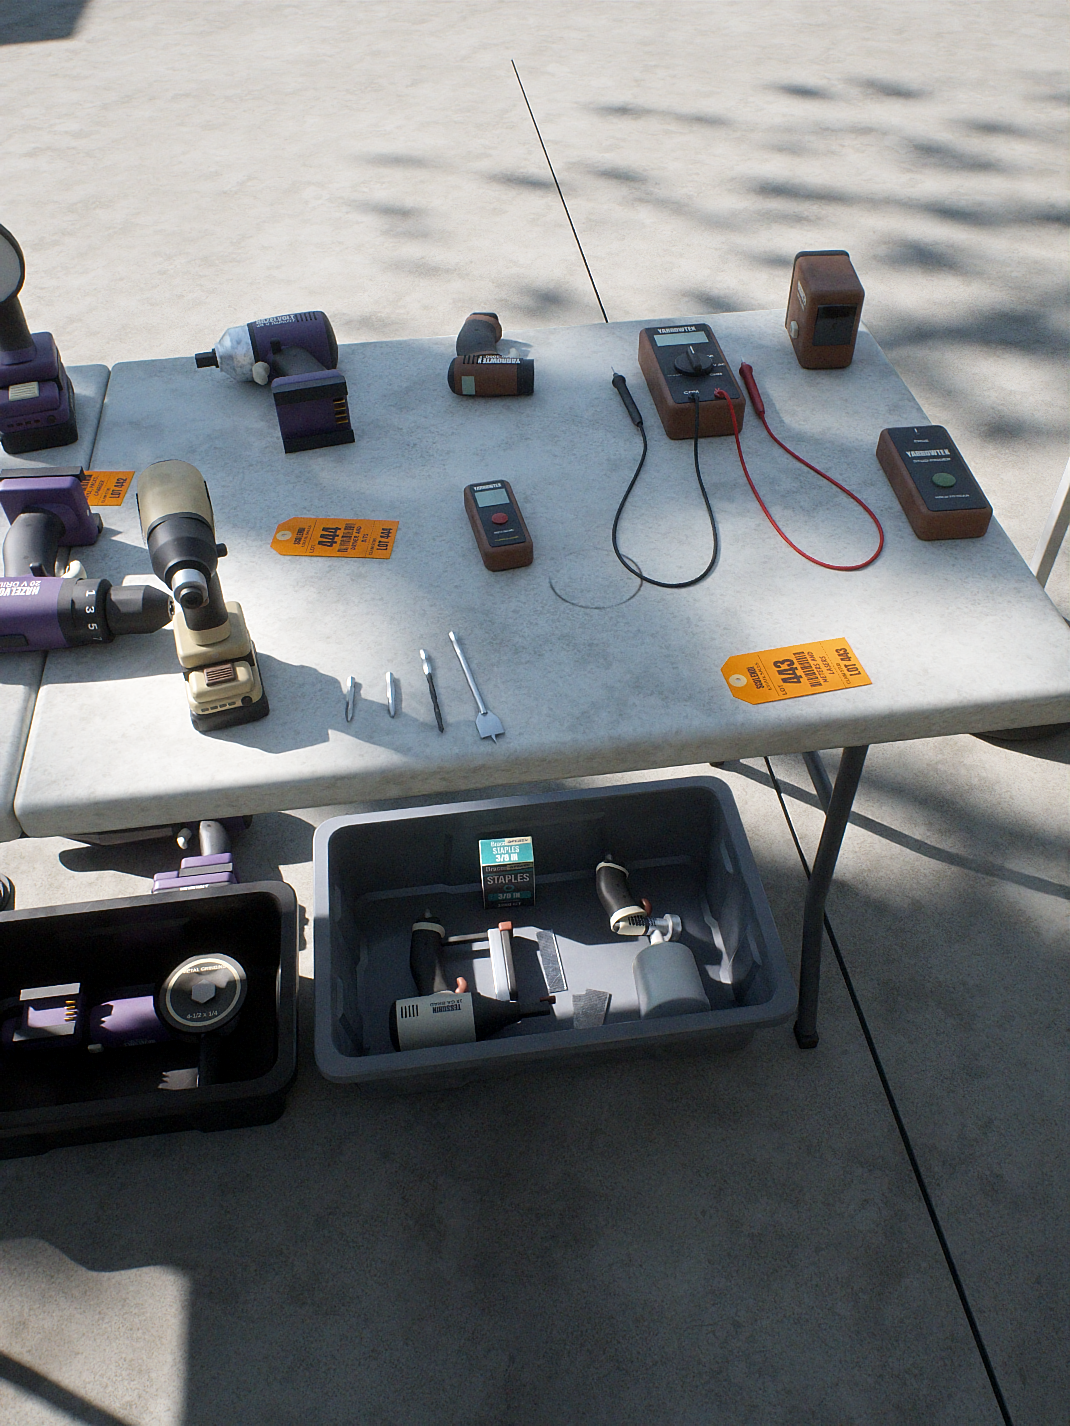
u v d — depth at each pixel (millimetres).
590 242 3268
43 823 934
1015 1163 1459
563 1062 1529
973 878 1758
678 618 1063
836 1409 1275
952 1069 1547
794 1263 1381
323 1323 1343
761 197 3458
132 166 3690
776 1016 1439
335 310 3017
